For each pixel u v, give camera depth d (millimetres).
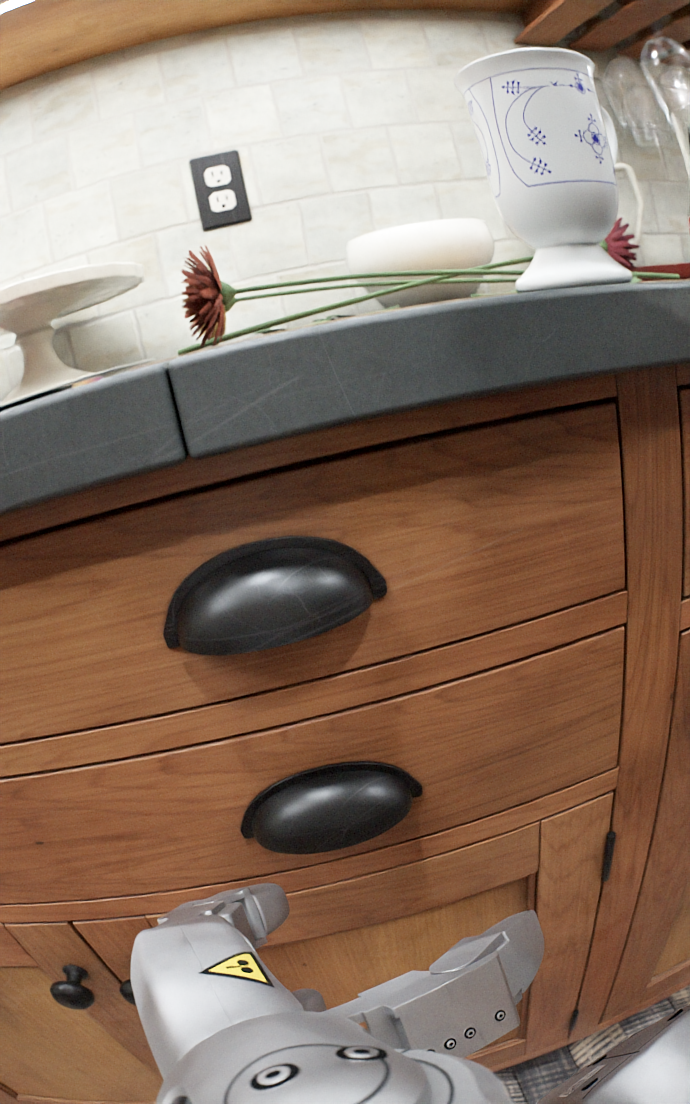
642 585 312
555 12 584
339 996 407
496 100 251
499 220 812
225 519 264
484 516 283
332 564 267
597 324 237
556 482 284
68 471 223
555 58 227
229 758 303
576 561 299
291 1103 59
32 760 287
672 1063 116
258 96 702
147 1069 429
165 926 157
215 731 297
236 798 312
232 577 260
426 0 645
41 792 293
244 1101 61
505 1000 129
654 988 517
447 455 271
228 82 687
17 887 314
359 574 273
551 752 338
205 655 283
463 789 335
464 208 800
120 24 561
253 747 303
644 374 274
